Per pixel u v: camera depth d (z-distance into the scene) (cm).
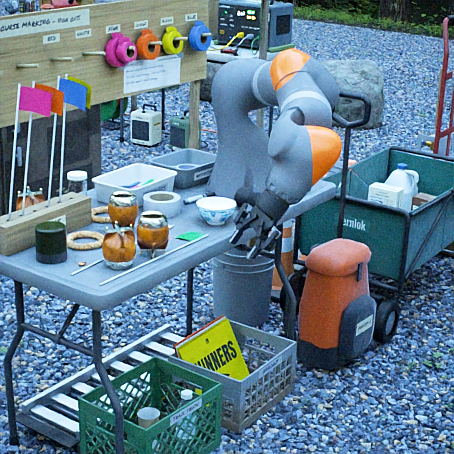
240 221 231.0
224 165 295.9
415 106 784.4
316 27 1236.6
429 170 428.2
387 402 321.9
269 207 222.1
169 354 336.6
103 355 346.7
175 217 278.0
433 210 368.8
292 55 246.2
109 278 233.2
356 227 363.2
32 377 328.4
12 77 255.2
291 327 326.7
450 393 328.1
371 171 426.0
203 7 320.9
